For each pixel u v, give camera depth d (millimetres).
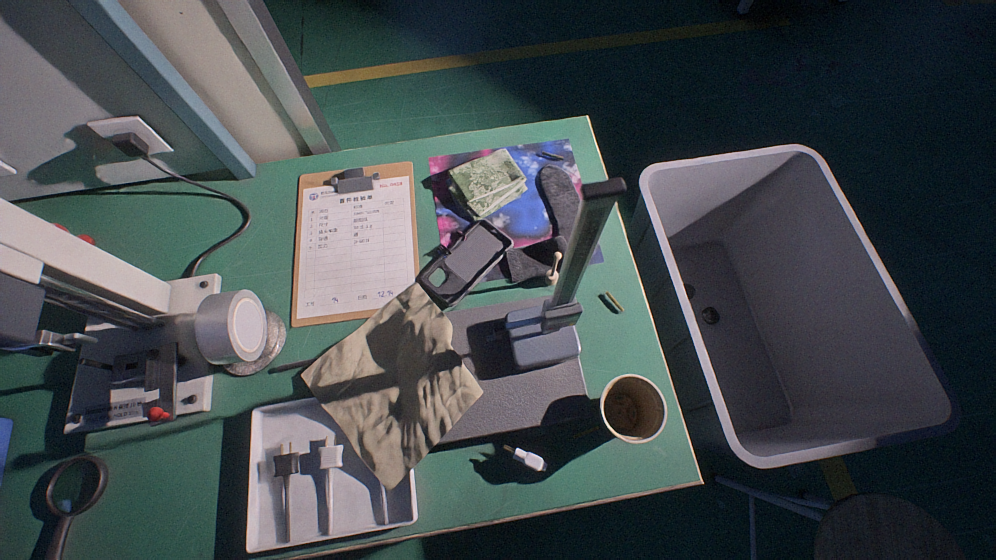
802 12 2165
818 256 1100
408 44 2109
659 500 1333
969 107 1917
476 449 672
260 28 646
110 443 681
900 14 2153
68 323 760
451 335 697
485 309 718
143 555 622
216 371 723
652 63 2040
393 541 626
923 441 1388
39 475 664
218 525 635
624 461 663
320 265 793
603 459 664
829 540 858
